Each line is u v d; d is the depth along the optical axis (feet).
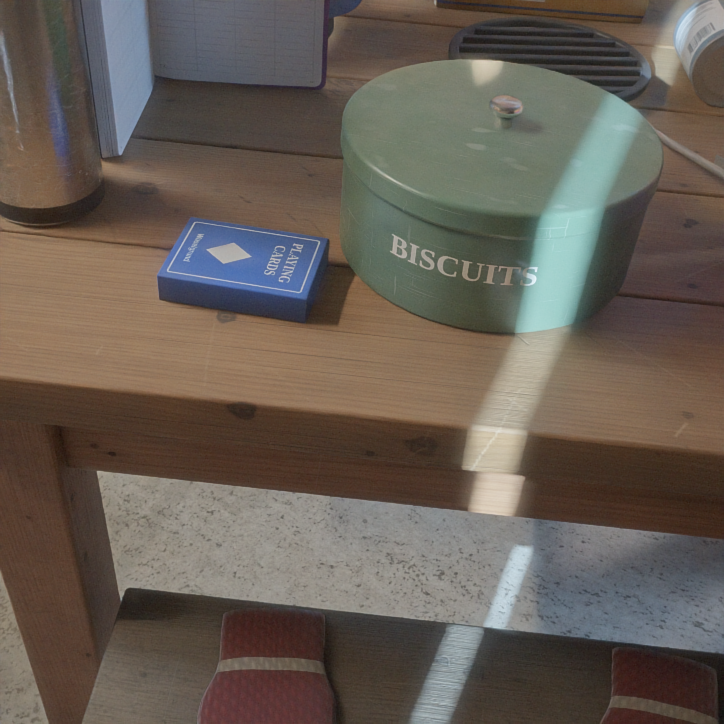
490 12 3.135
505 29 2.890
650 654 2.426
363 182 1.819
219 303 1.865
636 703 2.331
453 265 1.785
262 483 2.097
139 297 1.891
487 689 2.385
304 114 2.515
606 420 1.713
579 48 2.816
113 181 2.207
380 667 2.411
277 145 2.382
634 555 4.576
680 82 2.820
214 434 1.747
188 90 2.576
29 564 2.296
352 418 1.688
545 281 1.798
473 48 2.778
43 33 1.785
